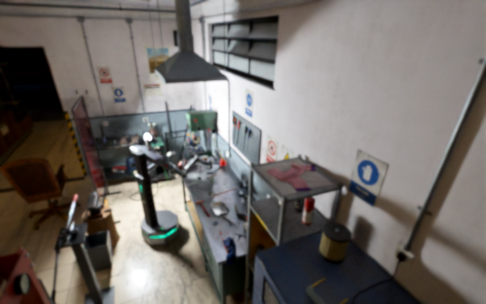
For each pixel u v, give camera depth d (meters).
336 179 1.628
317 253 1.473
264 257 1.441
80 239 2.220
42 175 3.427
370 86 1.282
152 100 4.851
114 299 2.758
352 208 1.538
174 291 2.861
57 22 3.848
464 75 0.913
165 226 3.456
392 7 1.113
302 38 1.711
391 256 1.333
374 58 1.235
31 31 3.781
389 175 1.265
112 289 2.859
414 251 1.206
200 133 5.137
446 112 0.985
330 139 1.618
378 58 1.216
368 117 1.324
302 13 1.669
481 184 0.919
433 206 1.090
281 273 1.346
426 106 1.050
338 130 1.540
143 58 4.489
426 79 1.033
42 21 3.780
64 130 7.496
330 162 1.654
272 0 1.954
